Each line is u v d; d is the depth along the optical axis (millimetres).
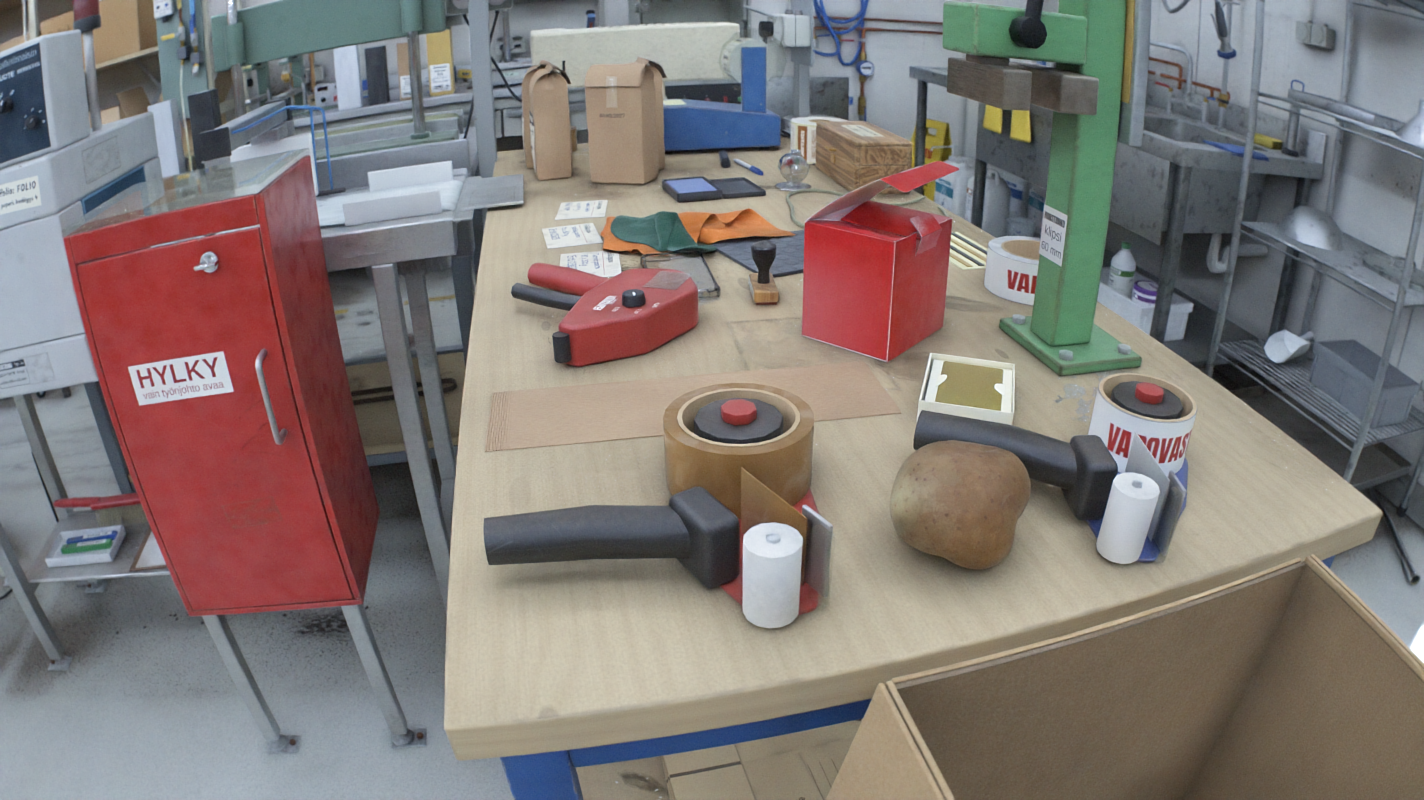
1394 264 1690
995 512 470
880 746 361
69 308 1049
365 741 1378
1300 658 431
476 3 1497
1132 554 492
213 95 1910
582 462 624
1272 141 2169
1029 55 621
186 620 1623
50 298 1031
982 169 3120
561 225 1196
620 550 488
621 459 627
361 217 1224
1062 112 631
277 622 1649
